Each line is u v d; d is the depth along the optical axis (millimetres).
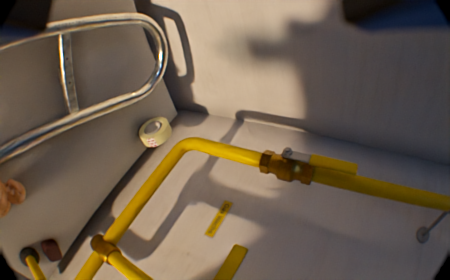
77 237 319
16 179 194
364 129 318
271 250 259
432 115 225
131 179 399
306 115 364
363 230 241
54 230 252
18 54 168
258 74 355
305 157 219
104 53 289
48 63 214
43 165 234
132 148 381
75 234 288
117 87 327
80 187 295
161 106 423
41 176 232
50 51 211
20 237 193
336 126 346
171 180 378
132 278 174
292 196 309
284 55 307
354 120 319
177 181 374
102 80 299
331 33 247
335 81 293
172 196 354
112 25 240
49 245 229
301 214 285
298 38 277
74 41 239
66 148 266
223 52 356
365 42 228
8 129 178
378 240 223
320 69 293
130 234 313
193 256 273
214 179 362
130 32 318
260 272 241
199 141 292
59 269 269
